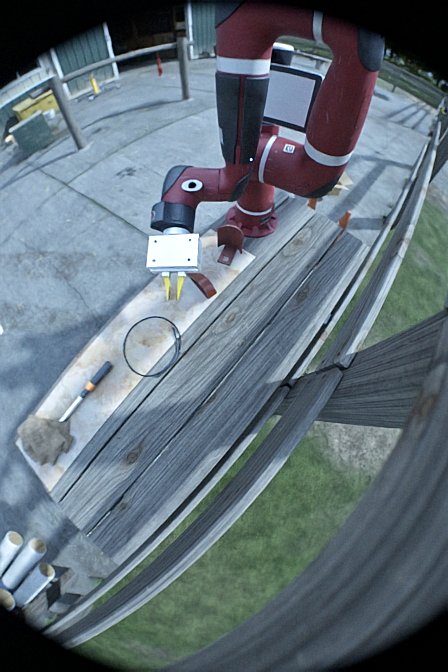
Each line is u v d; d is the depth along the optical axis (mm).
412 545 65
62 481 533
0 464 1028
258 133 326
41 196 1758
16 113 2213
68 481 534
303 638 57
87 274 1443
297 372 780
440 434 100
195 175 434
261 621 87
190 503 648
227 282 727
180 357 668
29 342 1289
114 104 2598
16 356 1256
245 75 206
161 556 383
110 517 512
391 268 476
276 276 740
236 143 335
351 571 81
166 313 692
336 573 88
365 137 2275
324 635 52
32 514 953
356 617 52
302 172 424
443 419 105
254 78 211
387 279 465
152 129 2109
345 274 753
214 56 4450
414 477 98
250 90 231
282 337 678
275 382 639
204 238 780
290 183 469
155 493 542
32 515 951
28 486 1010
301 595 90
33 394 1189
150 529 509
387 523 90
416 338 239
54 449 523
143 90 2823
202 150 1909
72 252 1505
